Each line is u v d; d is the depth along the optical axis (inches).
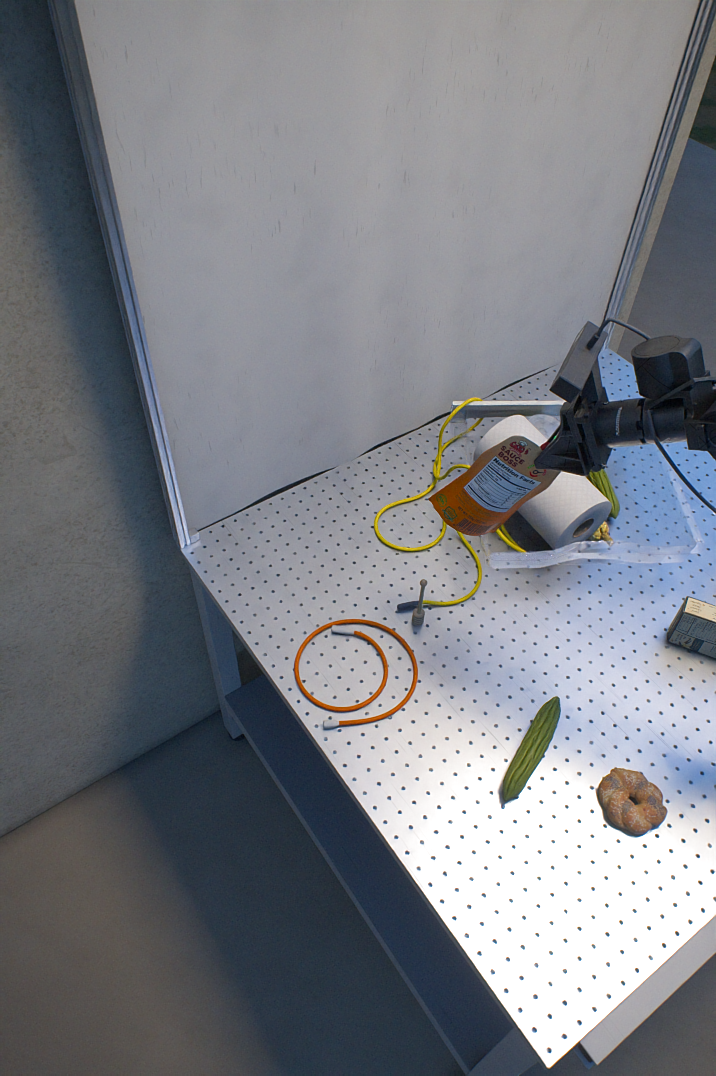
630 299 75.01
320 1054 61.30
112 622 60.84
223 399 50.50
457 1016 54.86
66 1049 61.09
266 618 52.51
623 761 46.70
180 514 53.70
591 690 49.67
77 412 46.54
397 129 44.90
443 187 49.64
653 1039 62.50
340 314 51.43
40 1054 60.84
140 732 73.49
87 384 45.70
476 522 45.79
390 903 59.46
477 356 63.01
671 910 41.46
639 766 46.52
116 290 41.19
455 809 44.60
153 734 75.09
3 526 48.75
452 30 42.70
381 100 43.01
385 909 59.18
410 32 41.41
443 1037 55.30
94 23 32.68
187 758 76.43
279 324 49.39
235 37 36.54
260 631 51.85
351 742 47.03
